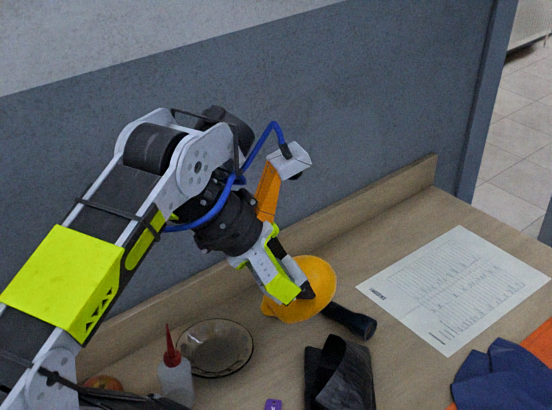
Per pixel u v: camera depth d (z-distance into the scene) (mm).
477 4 1182
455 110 1314
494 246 1192
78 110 733
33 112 697
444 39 1164
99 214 497
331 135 1074
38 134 714
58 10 662
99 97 743
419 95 1197
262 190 635
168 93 807
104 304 466
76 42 692
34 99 691
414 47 1113
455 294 1083
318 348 971
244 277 1073
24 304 452
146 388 919
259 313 1045
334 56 984
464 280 1113
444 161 1387
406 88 1157
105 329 910
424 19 1094
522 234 1223
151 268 936
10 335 442
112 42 721
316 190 1120
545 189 2916
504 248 1188
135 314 937
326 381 919
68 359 445
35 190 745
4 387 470
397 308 1055
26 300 454
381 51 1057
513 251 1180
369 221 1258
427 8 1085
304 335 1005
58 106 714
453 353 974
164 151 518
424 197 1328
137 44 744
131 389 917
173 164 512
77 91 721
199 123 614
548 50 4350
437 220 1261
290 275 618
